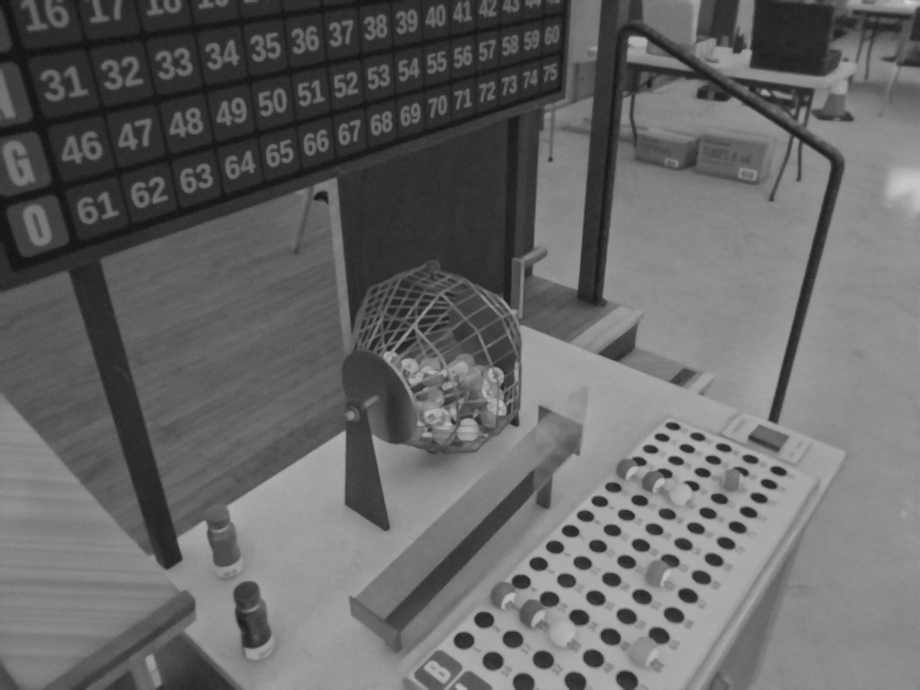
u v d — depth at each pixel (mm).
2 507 823
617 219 4410
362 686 994
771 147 4891
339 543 1209
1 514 816
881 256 3959
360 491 1228
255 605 981
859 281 3714
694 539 1190
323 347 2408
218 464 1926
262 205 3471
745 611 1093
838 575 2147
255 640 1007
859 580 2131
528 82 1416
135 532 1726
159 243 3111
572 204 4618
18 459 872
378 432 1213
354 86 1097
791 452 1385
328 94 1066
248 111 976
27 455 878
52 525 817
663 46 2127
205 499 1817
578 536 1197
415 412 1128
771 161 4996
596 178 2431
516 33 1341
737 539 1190
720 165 4986
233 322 2548
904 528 2300
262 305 2650
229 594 1123
